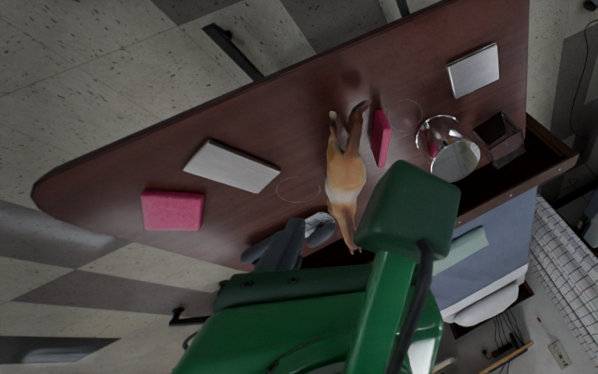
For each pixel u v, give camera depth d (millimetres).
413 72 365
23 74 640
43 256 974
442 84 399
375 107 379
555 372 2011
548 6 1125
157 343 1671
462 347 2270
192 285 1426
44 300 1107
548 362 2060
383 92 367
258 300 98
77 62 663
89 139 785
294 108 331
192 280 1398
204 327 83
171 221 356
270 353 79
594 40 1391
